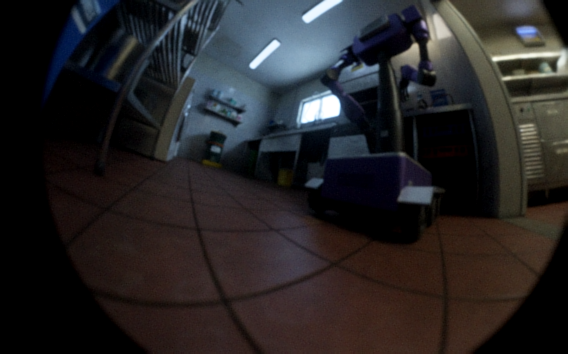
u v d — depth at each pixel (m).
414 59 1.951
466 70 0.742
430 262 0.184
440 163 1.222
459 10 1.027
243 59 3.264
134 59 0.290
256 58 3.185
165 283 0.066
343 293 0.133
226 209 0.422
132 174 0.317
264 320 0.074
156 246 0.112
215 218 0.317
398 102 0.774
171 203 0.285
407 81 1.215
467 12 0.969
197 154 2.917
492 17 0.729
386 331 0.057
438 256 0.199
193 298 0.069
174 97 0.926
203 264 0.132
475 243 0.197
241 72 3.802
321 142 2.658
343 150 1.622
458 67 0.921
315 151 2.584
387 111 0.760
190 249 0.151
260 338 0.051
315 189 0.700
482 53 0.531
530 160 0.327
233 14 1.991
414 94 1.850
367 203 0.453
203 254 0.154
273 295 0.117
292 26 2.271
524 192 0.236
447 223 0.462
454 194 1.149
